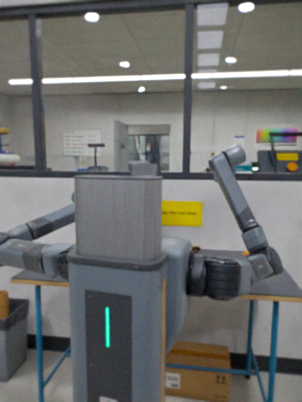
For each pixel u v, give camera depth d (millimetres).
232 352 1981
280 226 1830
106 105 6979
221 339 1980
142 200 712
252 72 5190
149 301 729
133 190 715
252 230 1203
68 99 7086
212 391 1701
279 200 1810
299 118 6436
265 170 2166
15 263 1124
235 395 1761
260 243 1186
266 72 5163
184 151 1875
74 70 5203
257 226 1213
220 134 6708
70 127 7170
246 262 952
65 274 1019
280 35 3720
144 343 742
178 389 1735
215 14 3202
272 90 6437
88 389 806
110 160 7140
